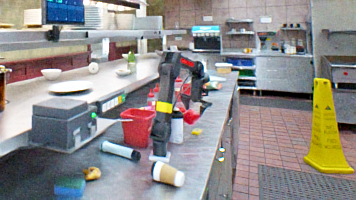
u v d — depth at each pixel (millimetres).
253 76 6842
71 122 943
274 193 2666
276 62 6457
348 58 4782
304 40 6849
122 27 3156
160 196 996
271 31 6721
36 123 987
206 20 7886
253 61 7282
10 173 1174
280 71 6414
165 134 1282
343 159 3064
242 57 6795
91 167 1149
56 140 945
